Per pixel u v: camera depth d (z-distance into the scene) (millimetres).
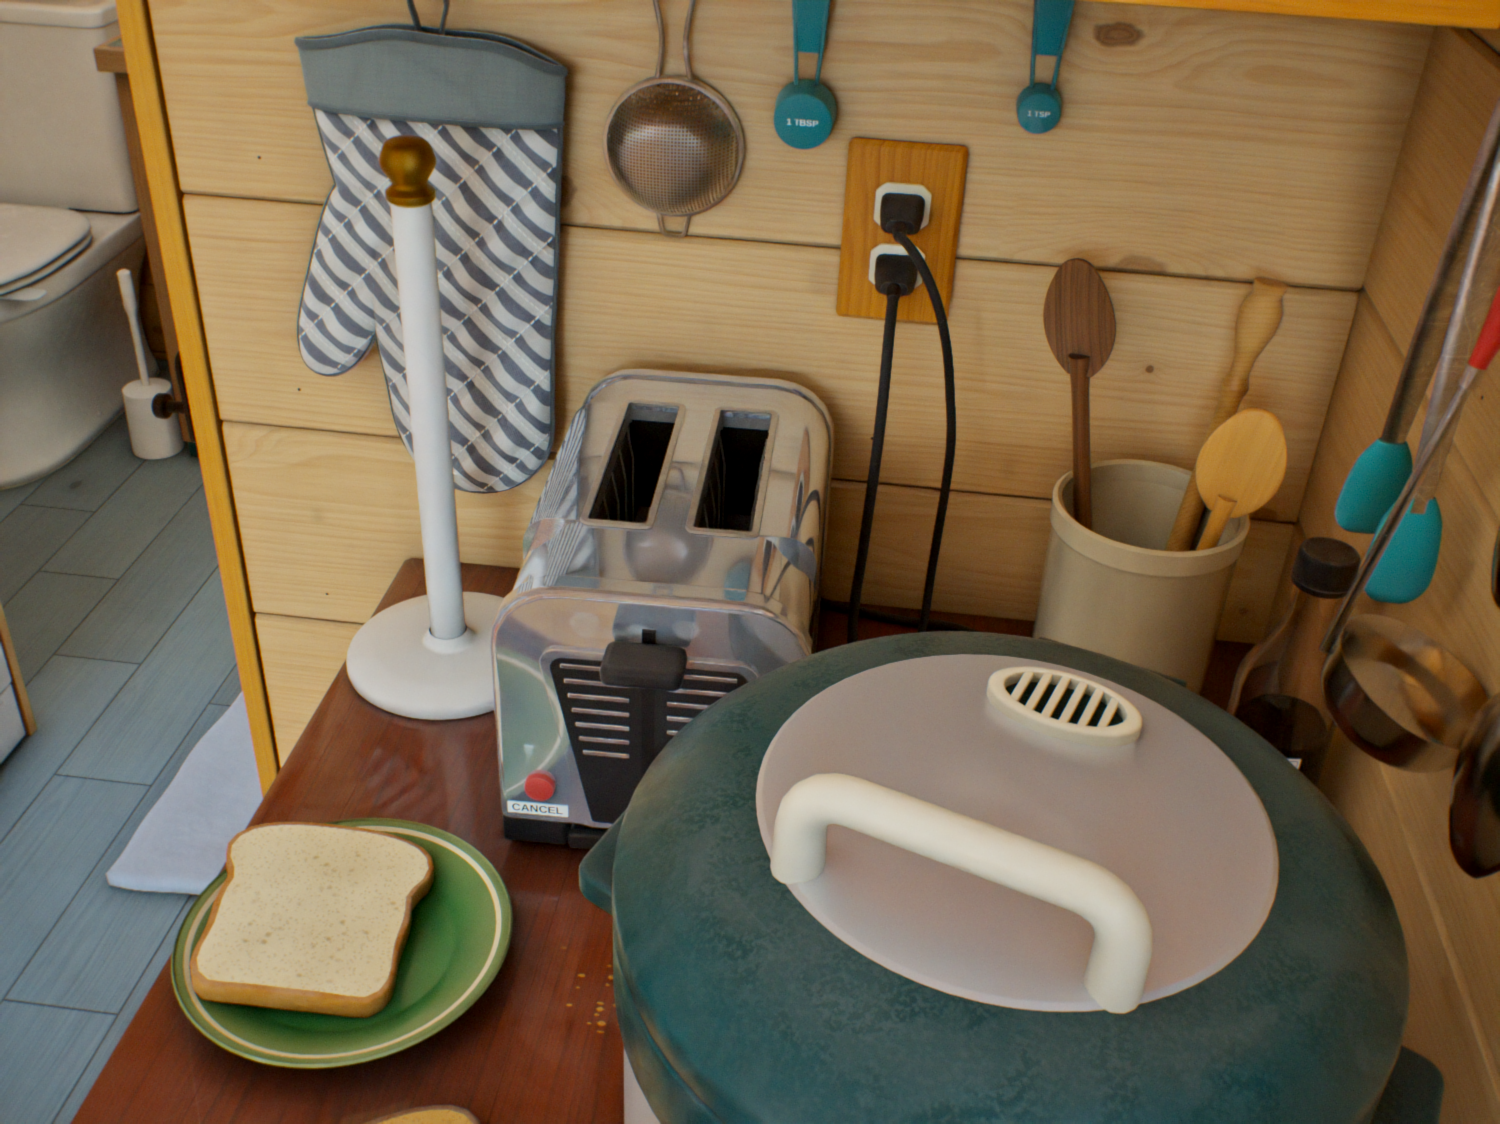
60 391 2987
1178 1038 434
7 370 2817
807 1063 434
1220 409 912
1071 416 986
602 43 892
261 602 1154
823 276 954
